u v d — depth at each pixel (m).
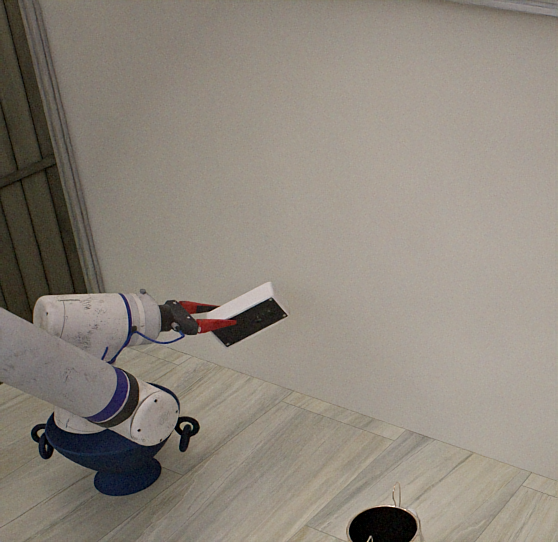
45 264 2.807
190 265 2.345
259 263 2.231
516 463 2.148
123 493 2.040
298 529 1.969
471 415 2.144
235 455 2.166
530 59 1.681
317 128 1.969
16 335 1.447
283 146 2.033
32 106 2.512
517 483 2.107
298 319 2.258
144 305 1.798
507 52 1.695
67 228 2.682
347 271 2.115
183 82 2.080
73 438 2.041
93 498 2.033
